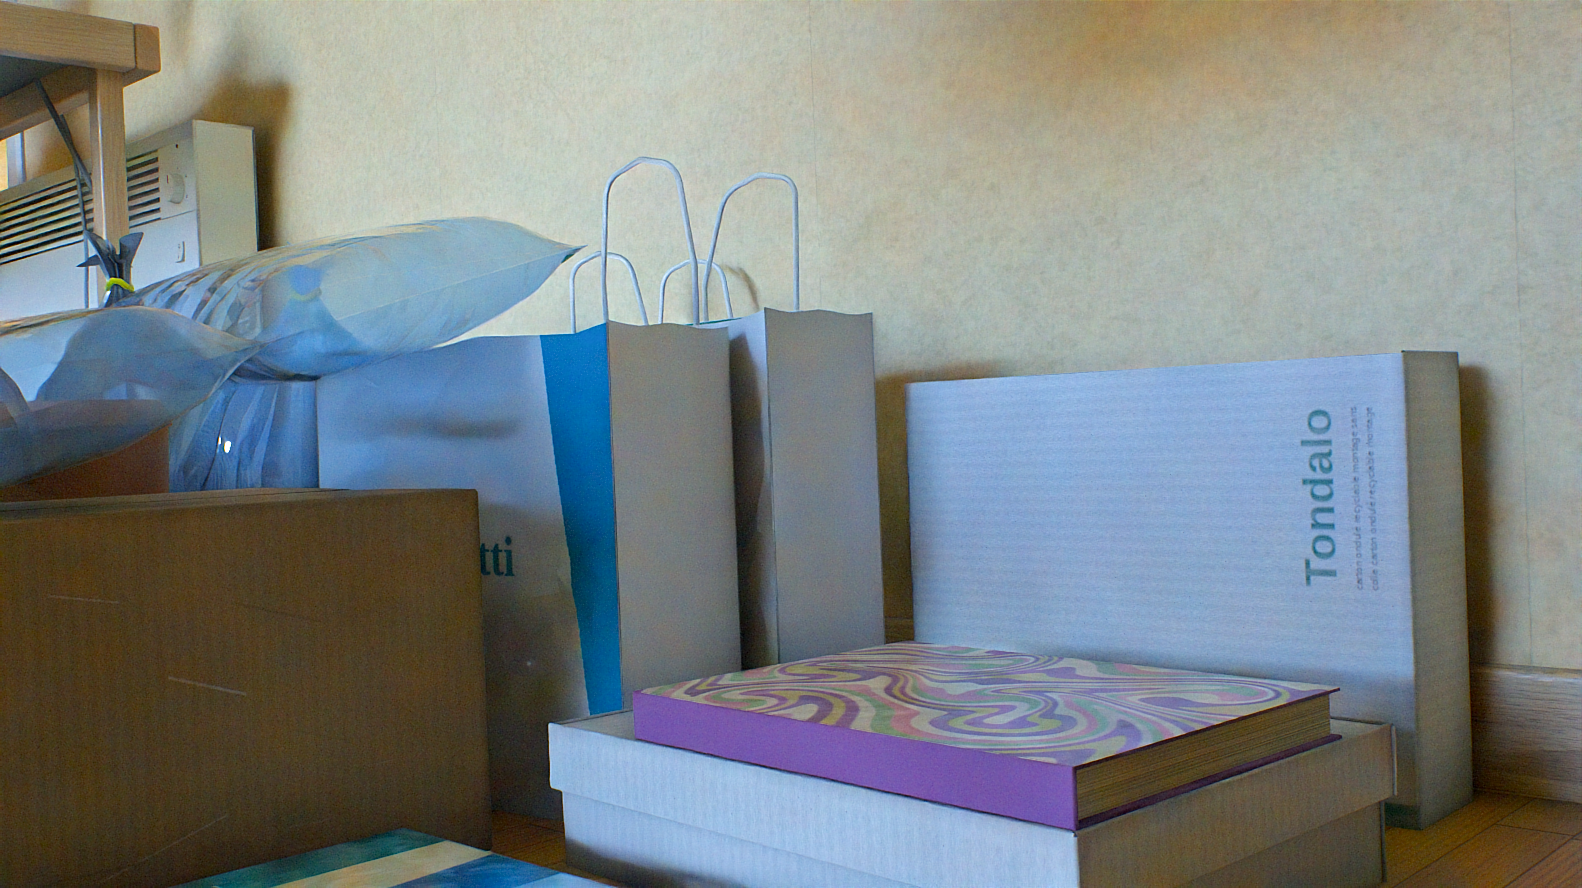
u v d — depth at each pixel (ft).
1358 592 2.663
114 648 2.254
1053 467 3.090
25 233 7.381
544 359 2.890
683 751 2.336
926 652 2.746
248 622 2.402
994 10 3.569
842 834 2.076
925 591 3.334
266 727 2.419
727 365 3.076
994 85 3.576
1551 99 2.737
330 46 5.630
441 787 2.642
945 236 3.692
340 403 3.271
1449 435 2.743
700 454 3.001
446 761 2.651
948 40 3.665
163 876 2.300
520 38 4.832
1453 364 2.766
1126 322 3.355
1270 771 2.093
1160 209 3.287
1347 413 2.665
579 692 2.867
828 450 3.190
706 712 2.320
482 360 2.991
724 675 2.580
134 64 5.322
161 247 5.943
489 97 4.958
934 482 3.306
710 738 2.315
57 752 2.195
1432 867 2.403
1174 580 2.912
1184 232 3.250
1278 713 2.157
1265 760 2.110
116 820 2.251
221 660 2.369
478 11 4.983
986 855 1.885
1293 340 3.090
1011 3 3.535
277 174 5.937
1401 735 2.621
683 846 2.363
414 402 3.117
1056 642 3.105
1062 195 3.457
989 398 3.194
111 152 5.353
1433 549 2.676
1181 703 2.173
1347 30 2.990
